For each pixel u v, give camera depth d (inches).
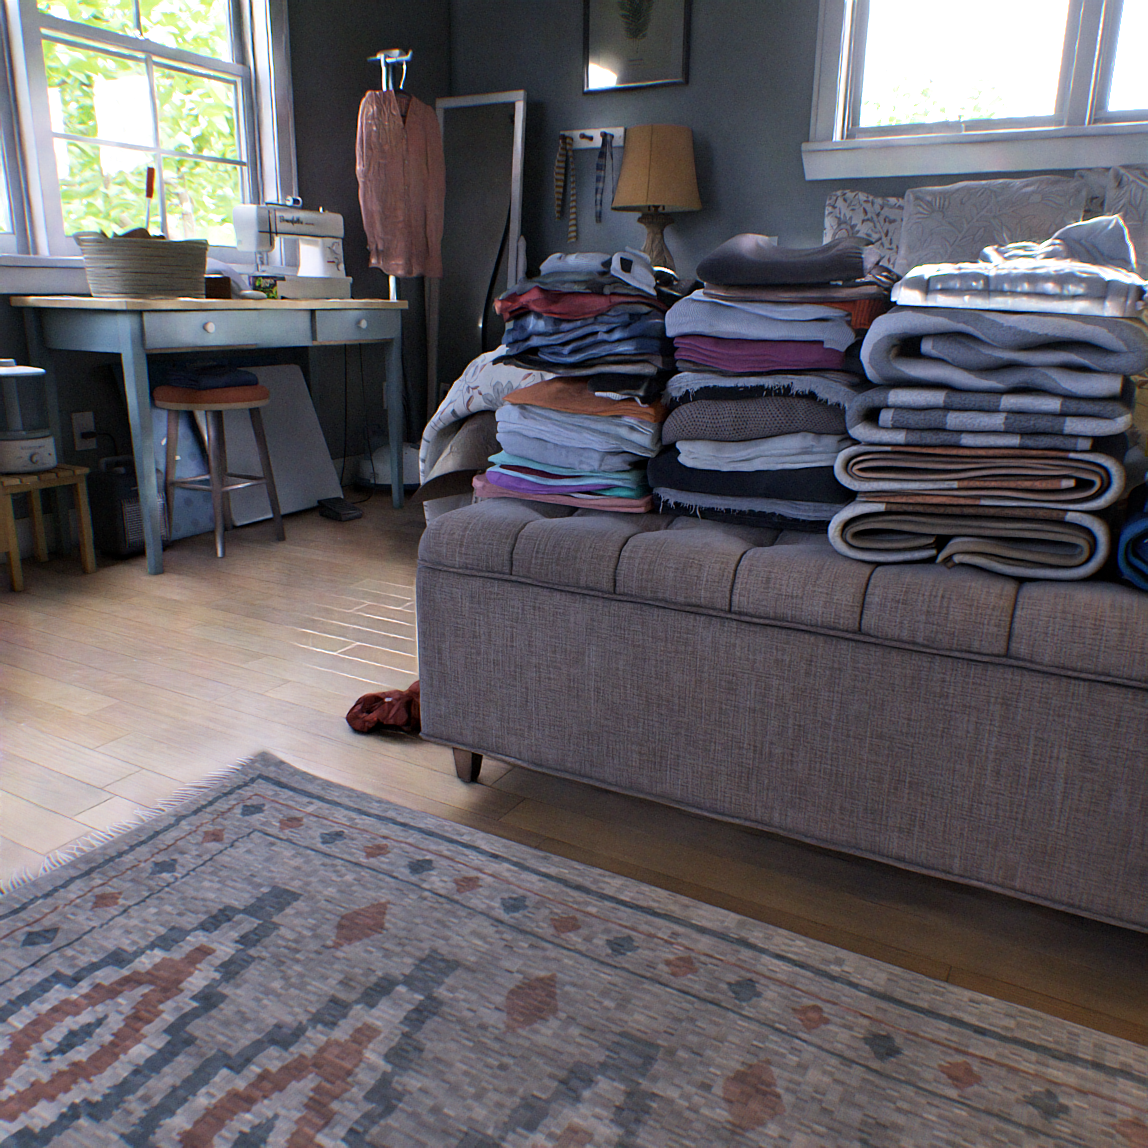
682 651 52.45
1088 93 126.12
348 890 52.19
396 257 145.95
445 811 60.74
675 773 54.47
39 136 110.69
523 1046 41.58
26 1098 38.50
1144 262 106.07
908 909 51.72
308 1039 41.77
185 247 105.81
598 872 54.24
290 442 142.00
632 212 159.87
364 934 48.64
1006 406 45.52
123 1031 42.05
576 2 156.42
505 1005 43.95
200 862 54.51
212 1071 39.98
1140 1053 41.73
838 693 48.90
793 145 145.20
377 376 165.30
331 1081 39.58
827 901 52.30
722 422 55.27
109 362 122.12
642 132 142.72
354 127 152.27
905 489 48.11
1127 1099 39.31
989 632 44.87
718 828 59.30
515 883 53.08
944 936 49.58
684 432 56.63
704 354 55.33
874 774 48.94
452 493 87.07
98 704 75.47
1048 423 44.64
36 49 108.99
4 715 73.25
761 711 51.04
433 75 166.32
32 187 112.35
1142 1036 43.03
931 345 46.90
